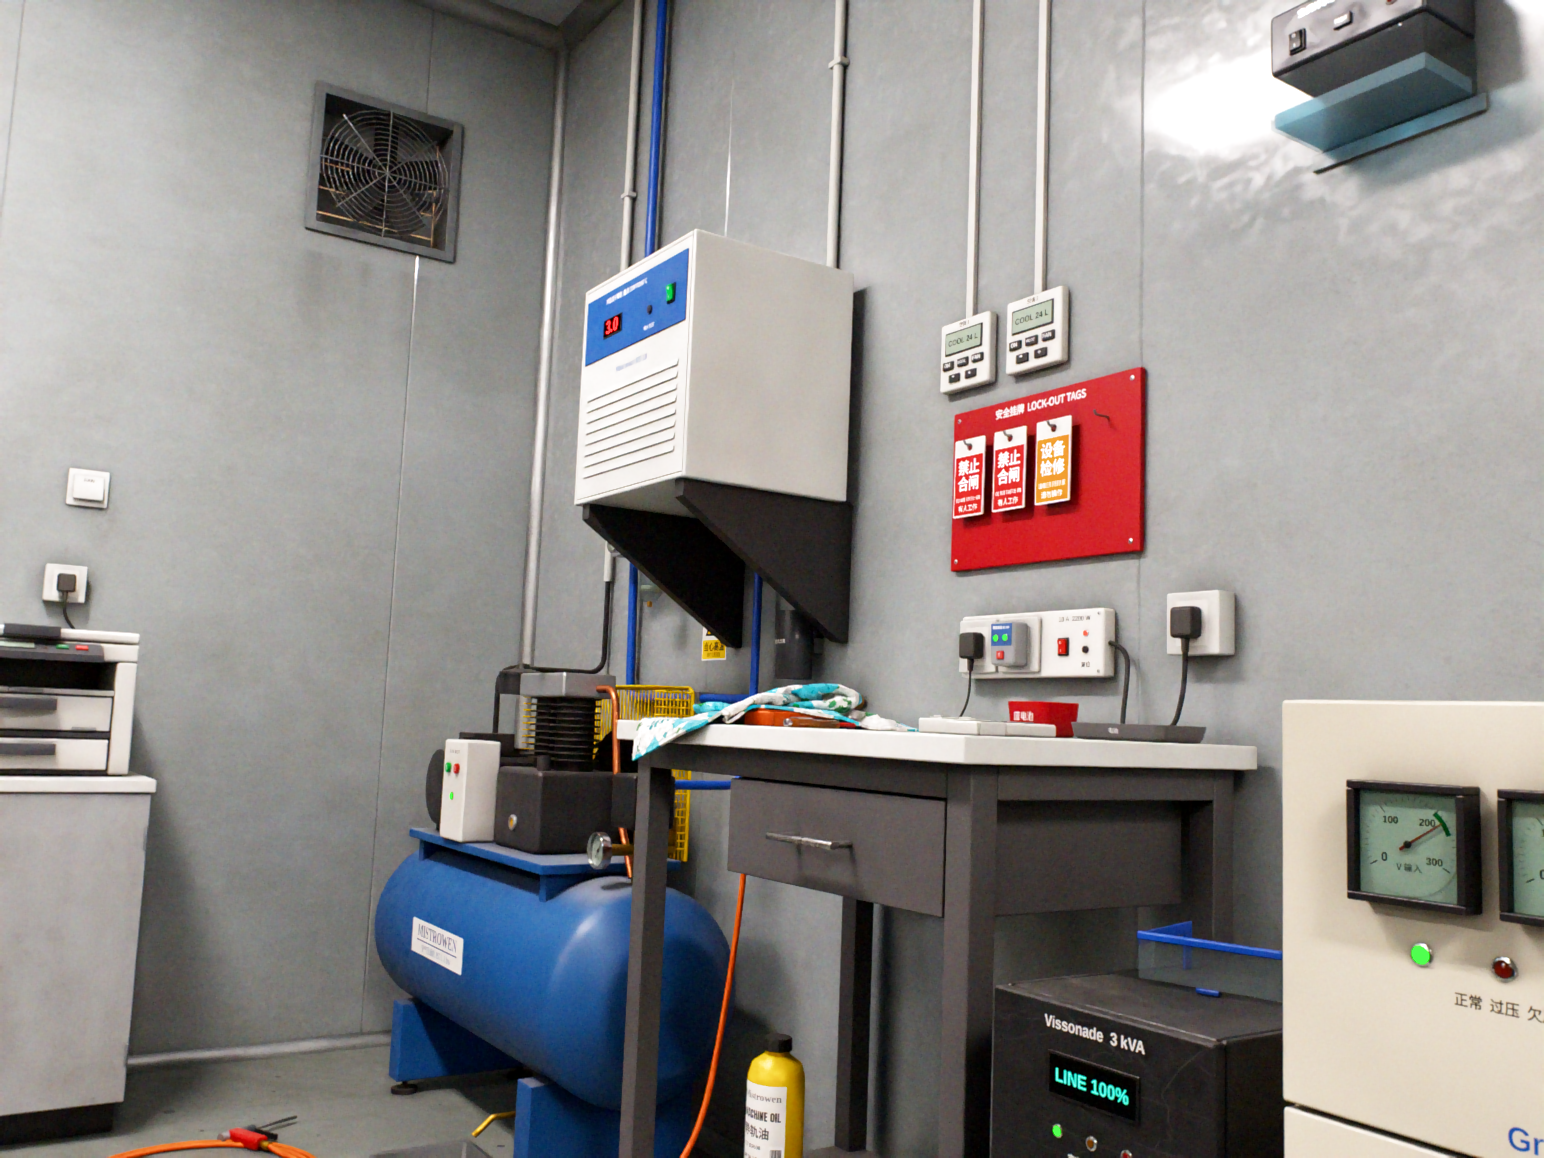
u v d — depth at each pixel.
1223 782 1.619
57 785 2.498
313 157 3.368
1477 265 1.473
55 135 3.042
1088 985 1.268
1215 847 1.602
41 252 3.010
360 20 3.473
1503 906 0.821
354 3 3.466
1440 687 1.464
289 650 3.262
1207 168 1.806
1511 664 1.401
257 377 3.262
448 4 3.608
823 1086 2.336
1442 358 1.497
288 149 3.343
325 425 3.349
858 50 2.547
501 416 3.624
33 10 3.034
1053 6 2.095
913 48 2.398
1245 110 1.761
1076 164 2.019
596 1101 2.252
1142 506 1.840
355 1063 3.125
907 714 2.236
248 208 3.277
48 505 2.983
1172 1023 1.114
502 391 3.630
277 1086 2.912
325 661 3.309
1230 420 1.735
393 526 3.431
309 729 3.276
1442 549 1.477
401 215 3.525
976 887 1.378
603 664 3.189
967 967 1.364
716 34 3.044
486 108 3.660
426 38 3.574
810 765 1.631
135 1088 2.855
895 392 2.348
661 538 2.613
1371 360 1.571
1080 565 1.935
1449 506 1.474
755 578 2.575
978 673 2.057
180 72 3.208
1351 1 1.516
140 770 3.054
